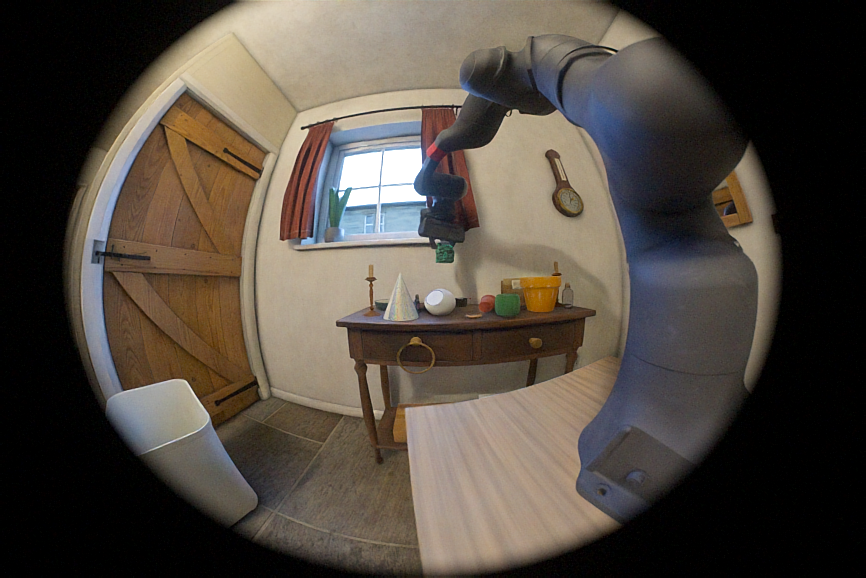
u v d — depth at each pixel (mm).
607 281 773
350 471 390
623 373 92
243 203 797
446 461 112
